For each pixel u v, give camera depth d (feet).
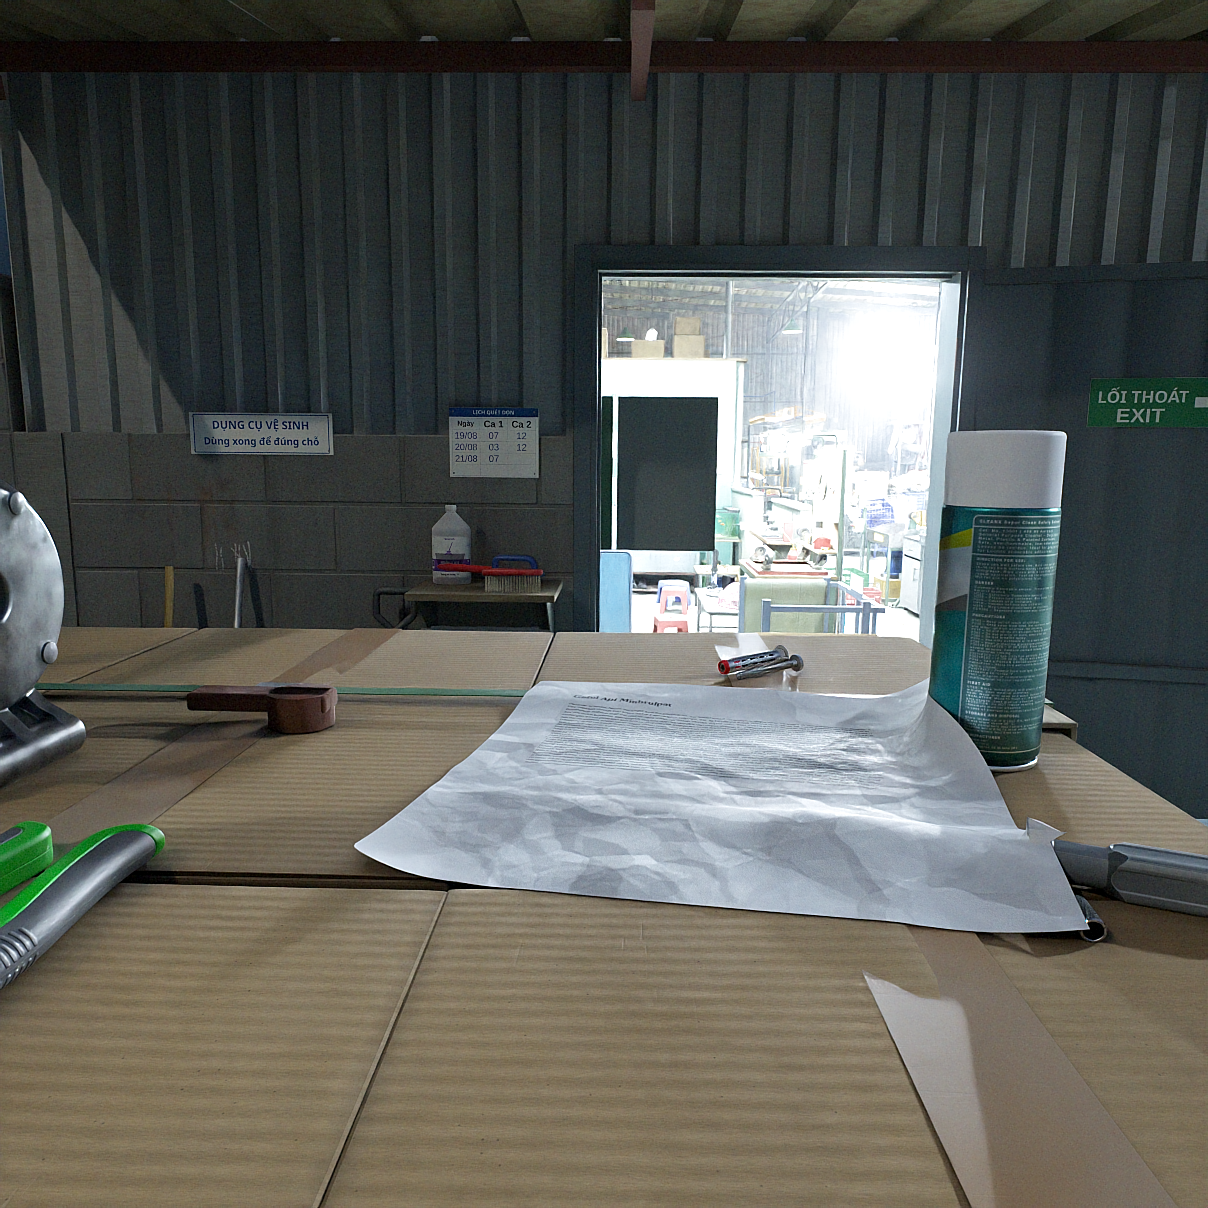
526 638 2.813
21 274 8.543
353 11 6.774
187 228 8.421
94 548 8.812
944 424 8.593
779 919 1.105
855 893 1.157
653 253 8.243
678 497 9.098
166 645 2.665
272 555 8.785
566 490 8.623
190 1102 0.791
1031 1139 0.751
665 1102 0.794
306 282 8.451
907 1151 0.740
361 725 1.893
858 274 8.354
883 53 7.642
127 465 8.677
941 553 1.669
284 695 1.838
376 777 1.587
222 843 1.310
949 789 1.526
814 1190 0.701
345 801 1.475
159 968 0.994
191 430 8.598
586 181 8.313
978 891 1.141
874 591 32.581
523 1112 0.781
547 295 8.477
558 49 7.694
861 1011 0.925
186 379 8.614
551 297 8.480
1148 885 1.147
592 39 7.614
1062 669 8.372
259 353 8.629
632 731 1.861
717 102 8.158
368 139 8.300
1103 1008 0.939
